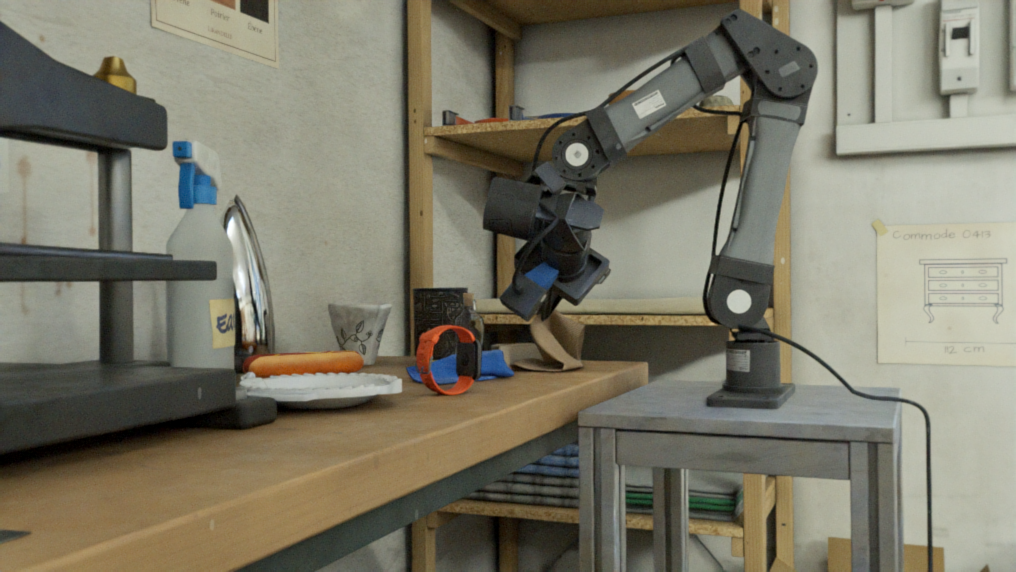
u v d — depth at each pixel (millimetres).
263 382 980
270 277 1637
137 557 481
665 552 1350
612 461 1046
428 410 917
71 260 659
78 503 547
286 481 600
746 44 1124
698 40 1142
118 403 683
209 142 1498
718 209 1206
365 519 752
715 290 1144
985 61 2116
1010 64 2082
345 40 1863
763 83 1125
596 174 1200
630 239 2416
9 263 614
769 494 2152
